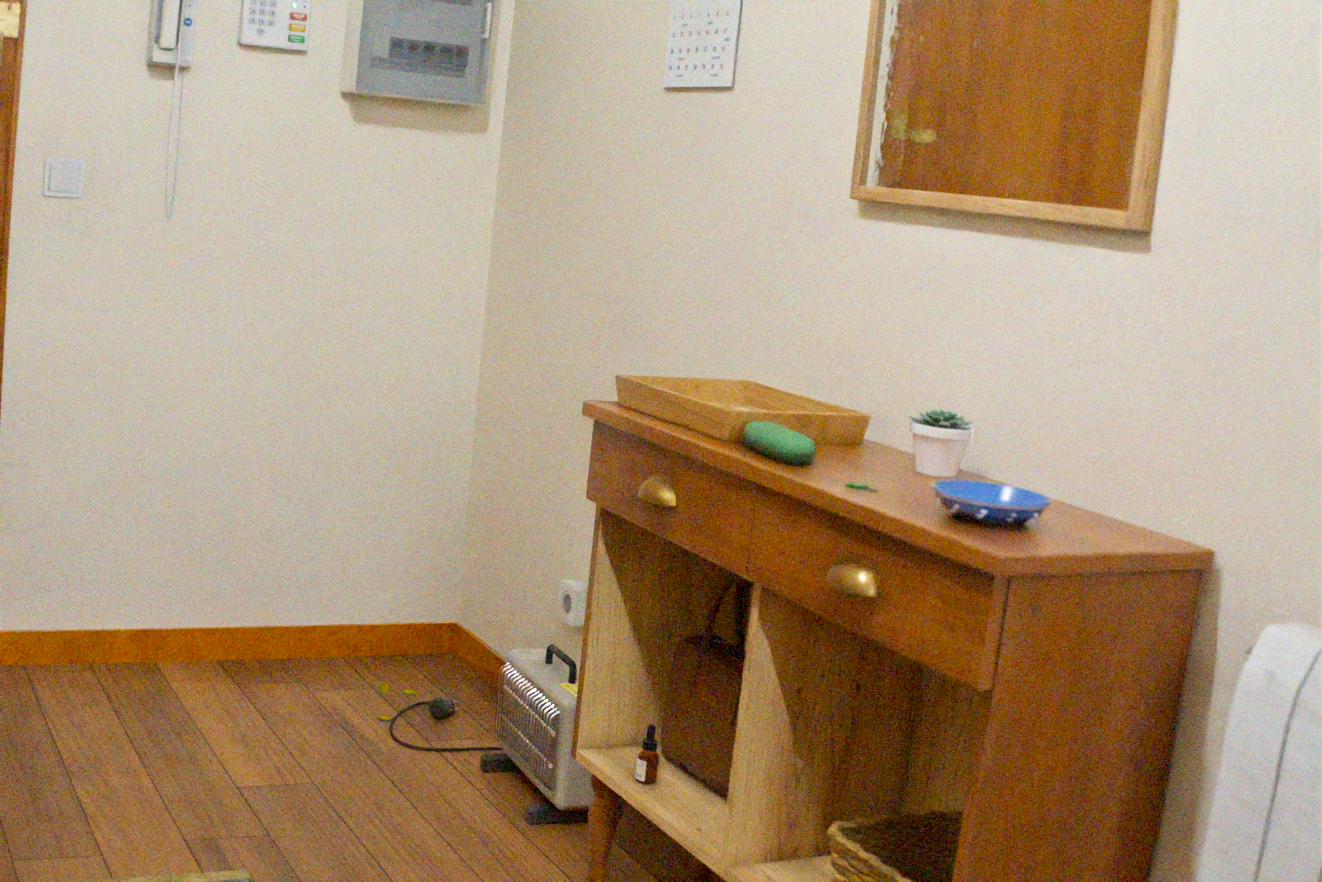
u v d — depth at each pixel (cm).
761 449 217.7
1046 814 181.6
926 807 229.6
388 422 375.1
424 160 366.6
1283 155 176.6
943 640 178.8
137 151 337.7
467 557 387.4
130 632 356.0
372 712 343.4
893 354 241.9
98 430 345.6
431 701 344.1
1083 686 180.1
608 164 325.2
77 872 250.0
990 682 173.8
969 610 174.9
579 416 335.1
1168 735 188.3
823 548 199.7
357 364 369.1
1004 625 172.9
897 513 186.6
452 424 382.3
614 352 321.7
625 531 260.2
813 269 260.8
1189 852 187.6
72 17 325.9
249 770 302.6
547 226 350.3
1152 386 195.1
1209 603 186.3
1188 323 189.8
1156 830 192.6
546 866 274.6
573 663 298.2
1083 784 183.3
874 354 246.1
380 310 369.0
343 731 329.8
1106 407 202.2
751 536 214.4
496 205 375.2
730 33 282.2
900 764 232.8
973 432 225.3
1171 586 183.4
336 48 352.4
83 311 339.2
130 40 332.3
